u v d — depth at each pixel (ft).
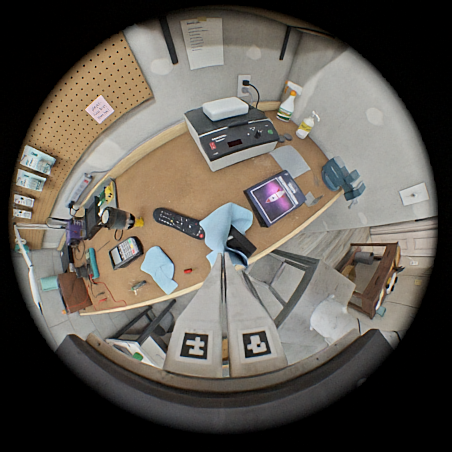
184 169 1.245
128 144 1.038
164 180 1.234
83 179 0.801
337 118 0.675
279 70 0.646
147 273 1.049
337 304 0.677
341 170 0.851
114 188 1.248
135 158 1.271
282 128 1.342
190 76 0.611
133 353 0.979
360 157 0.689
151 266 1.017
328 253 3.647
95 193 1.169
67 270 1.055
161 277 1.028
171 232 1.120
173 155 1.299
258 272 3.730
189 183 1.207
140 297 0.993
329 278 0.906
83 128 0.376
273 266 3.737
